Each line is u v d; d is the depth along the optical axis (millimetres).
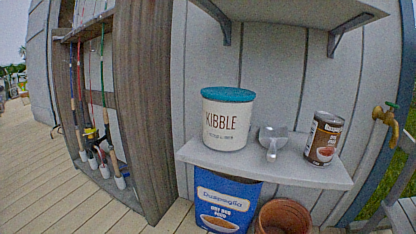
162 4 429
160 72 509
